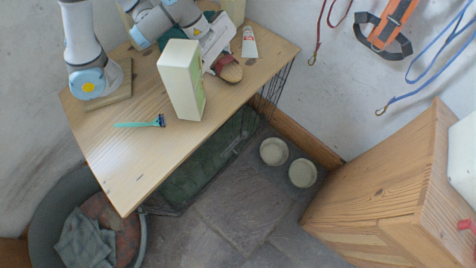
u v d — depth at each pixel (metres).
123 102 0.526
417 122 0.468
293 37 0.702
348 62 0.605
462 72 0.312
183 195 0.925
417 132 0.439
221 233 0.914
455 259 0.185
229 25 0.508
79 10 0.237
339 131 0.862
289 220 0.965
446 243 0.203
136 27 0.354
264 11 0.705
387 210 0.366
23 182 0.522
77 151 0.770
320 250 0.882
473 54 0.261
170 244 0.856
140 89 0.552
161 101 0.536
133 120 0.499
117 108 0.514
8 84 0.340
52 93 0.520
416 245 0.292
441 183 0.267
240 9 0.664
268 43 0.692
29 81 0.412
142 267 0.771
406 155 0.435
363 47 0.527
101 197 0.855
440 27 0.305
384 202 0.401
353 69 0.608
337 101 0.758
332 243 0.746
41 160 0.588
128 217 0.823
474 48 0.251
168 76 0.357
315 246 0.894
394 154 0.508
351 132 0.807
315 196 1.016
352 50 0.564
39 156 0.571
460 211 0.233
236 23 0.701
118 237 0.765
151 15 0.354
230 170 1.085
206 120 0.517
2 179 0.409
